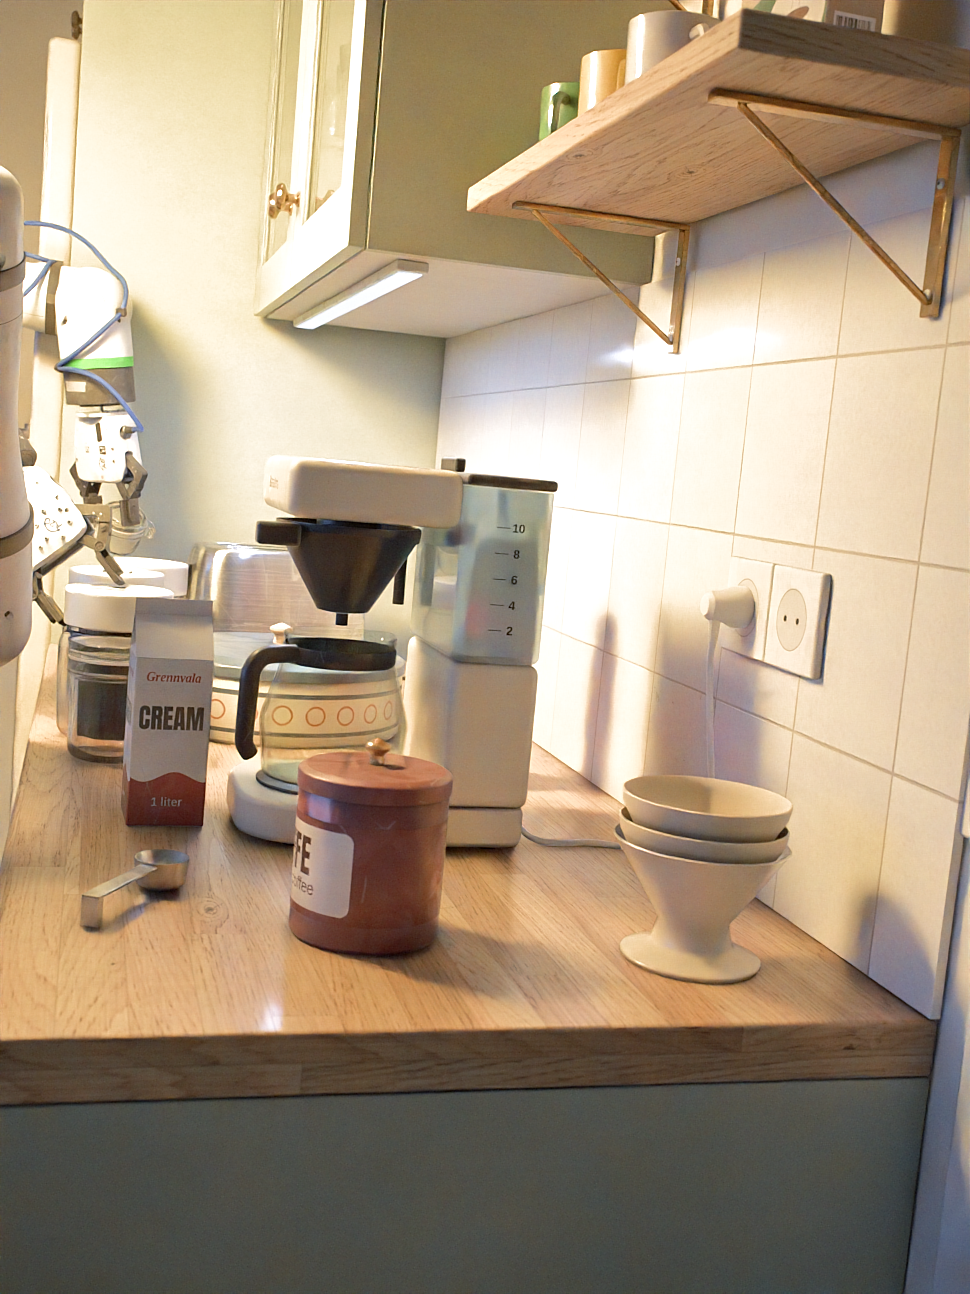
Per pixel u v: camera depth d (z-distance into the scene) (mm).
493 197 1361
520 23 1458
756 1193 939
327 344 2362
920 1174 971
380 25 1425
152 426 2309
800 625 1134
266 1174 851
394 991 920
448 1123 876
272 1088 842
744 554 1258
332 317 2066
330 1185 862
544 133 1390
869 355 1072
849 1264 965
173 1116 831
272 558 2098
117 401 2069
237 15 2256
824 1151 948
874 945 1022
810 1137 944
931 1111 962
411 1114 869
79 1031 817
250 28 2264
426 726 1316
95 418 2084
